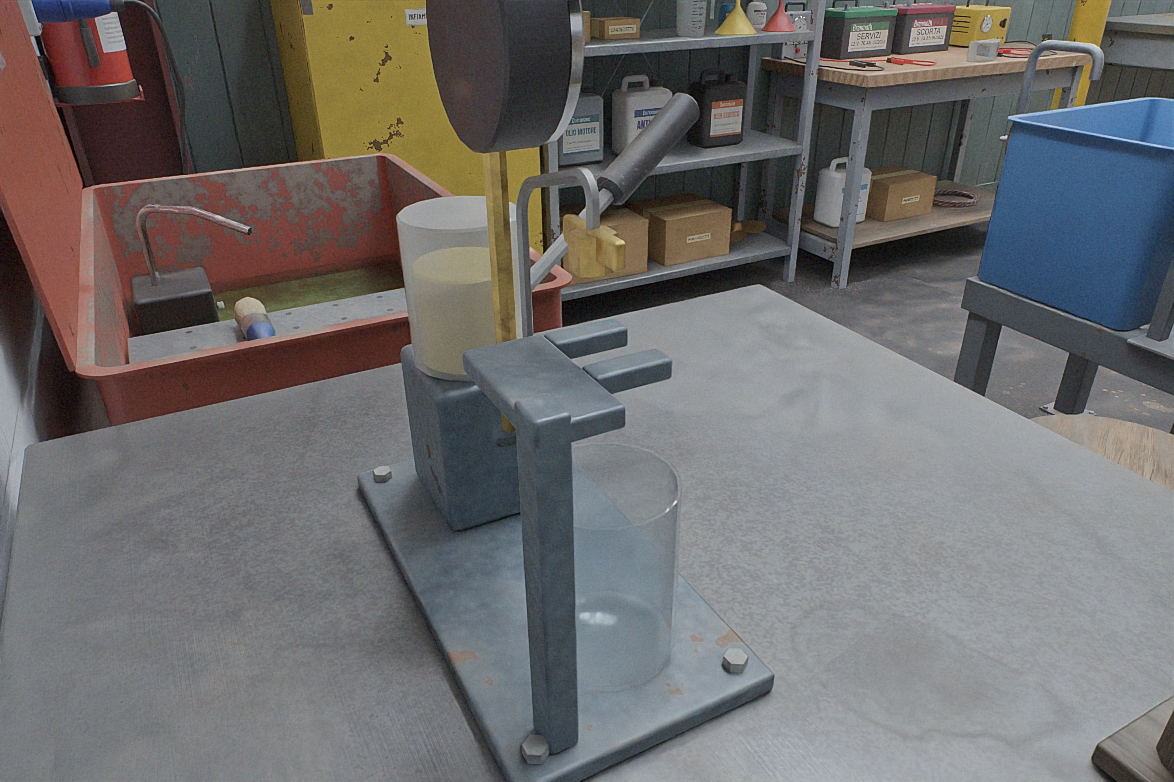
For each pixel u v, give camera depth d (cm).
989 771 37.6
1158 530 52.8
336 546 52.1
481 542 50.5
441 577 47.7
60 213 99.2
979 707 40.8
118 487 58.0
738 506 55.5
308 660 43.8
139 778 37.7
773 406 67.4
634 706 39.5
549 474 30.1
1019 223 189.7
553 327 100.7
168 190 144.2
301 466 60.2
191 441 63.4
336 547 52.0
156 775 37.8
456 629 44.1
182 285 140.2
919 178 354.2
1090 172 172.7
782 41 291.6
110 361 94.3
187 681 42.6
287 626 46.0
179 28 240.9
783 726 39.9
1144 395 254.5
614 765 38.1
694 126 312.6
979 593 47.9
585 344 36.0
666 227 308.5
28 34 126.3
